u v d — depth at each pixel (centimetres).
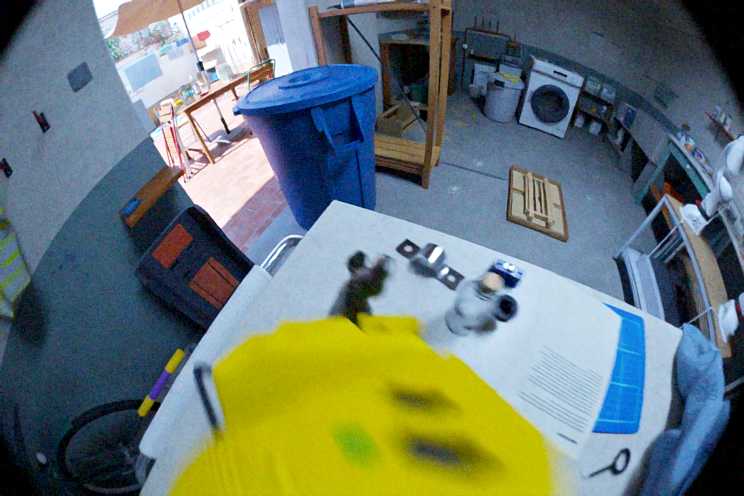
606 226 125.4
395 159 158.9
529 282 26.4
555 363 19.7
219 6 299.6
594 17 101.2
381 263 9.7
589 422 13.9
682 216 46.4
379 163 167.6
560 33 154.7
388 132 212.9
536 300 24.8
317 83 86.1
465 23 218.8
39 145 22.4
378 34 166.9
